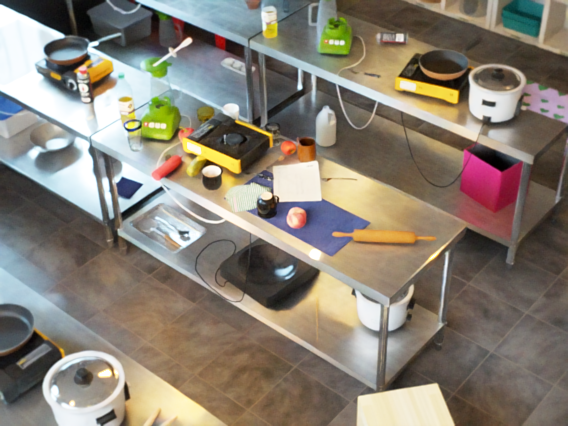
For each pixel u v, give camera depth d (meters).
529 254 5.242
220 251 5.021
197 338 4.817
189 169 4.497
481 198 5.246
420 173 5.501
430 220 4.245
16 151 5.767
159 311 4.971
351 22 5.669
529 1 7.139
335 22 5.429
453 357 4.678
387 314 4.000
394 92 5.065
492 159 5.425
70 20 6.742
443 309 4.517
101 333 4.860
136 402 3.489
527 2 7.152
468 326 4.836
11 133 5.871
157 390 3.531
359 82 5.150
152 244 5.078
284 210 4.317
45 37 5.615
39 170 5.613
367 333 4.543
